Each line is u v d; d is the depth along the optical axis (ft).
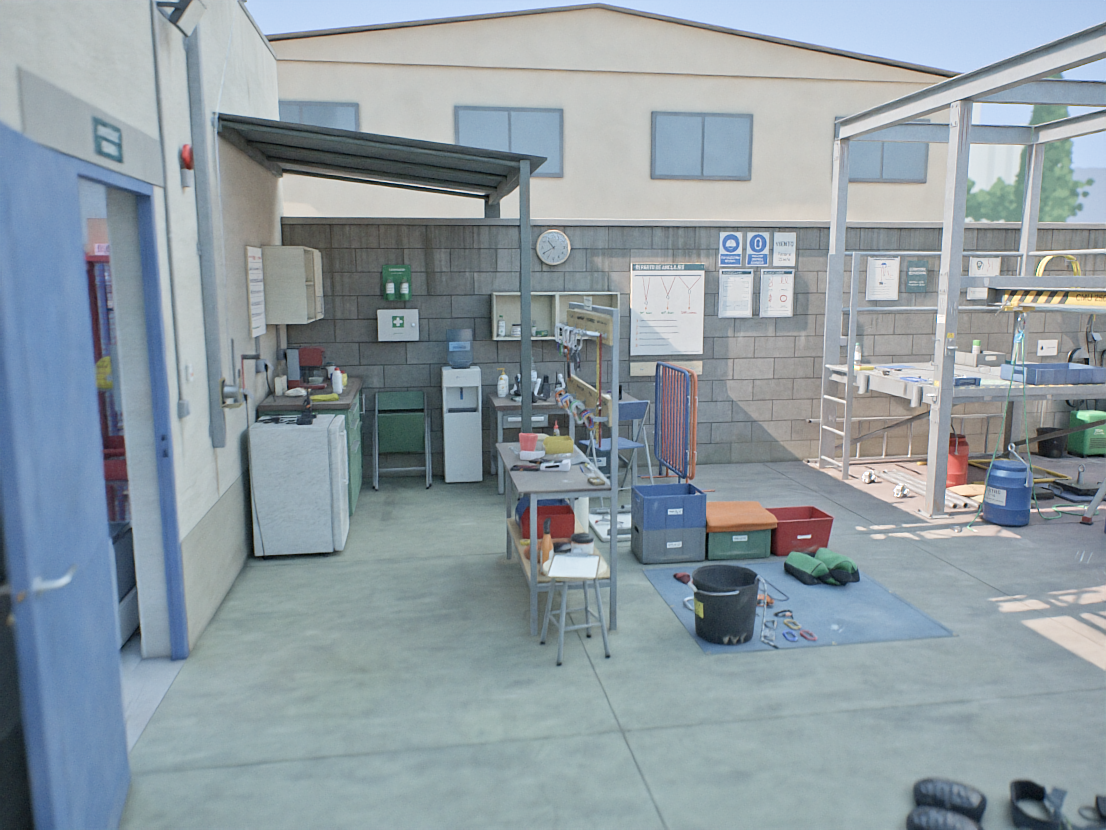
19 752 7.625
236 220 17.596
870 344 26.719
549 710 11.459
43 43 8.576
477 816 9.209
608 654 13.021
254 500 17.189
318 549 17.699
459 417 23.808
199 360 14.318
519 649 13.341
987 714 11.321
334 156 18.588
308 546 17.657
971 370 23.831
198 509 13.988
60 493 7.275
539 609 14.946
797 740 10.699
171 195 12.941
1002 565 17.149
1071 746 10.545
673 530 17.216
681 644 13.505
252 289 18.746
